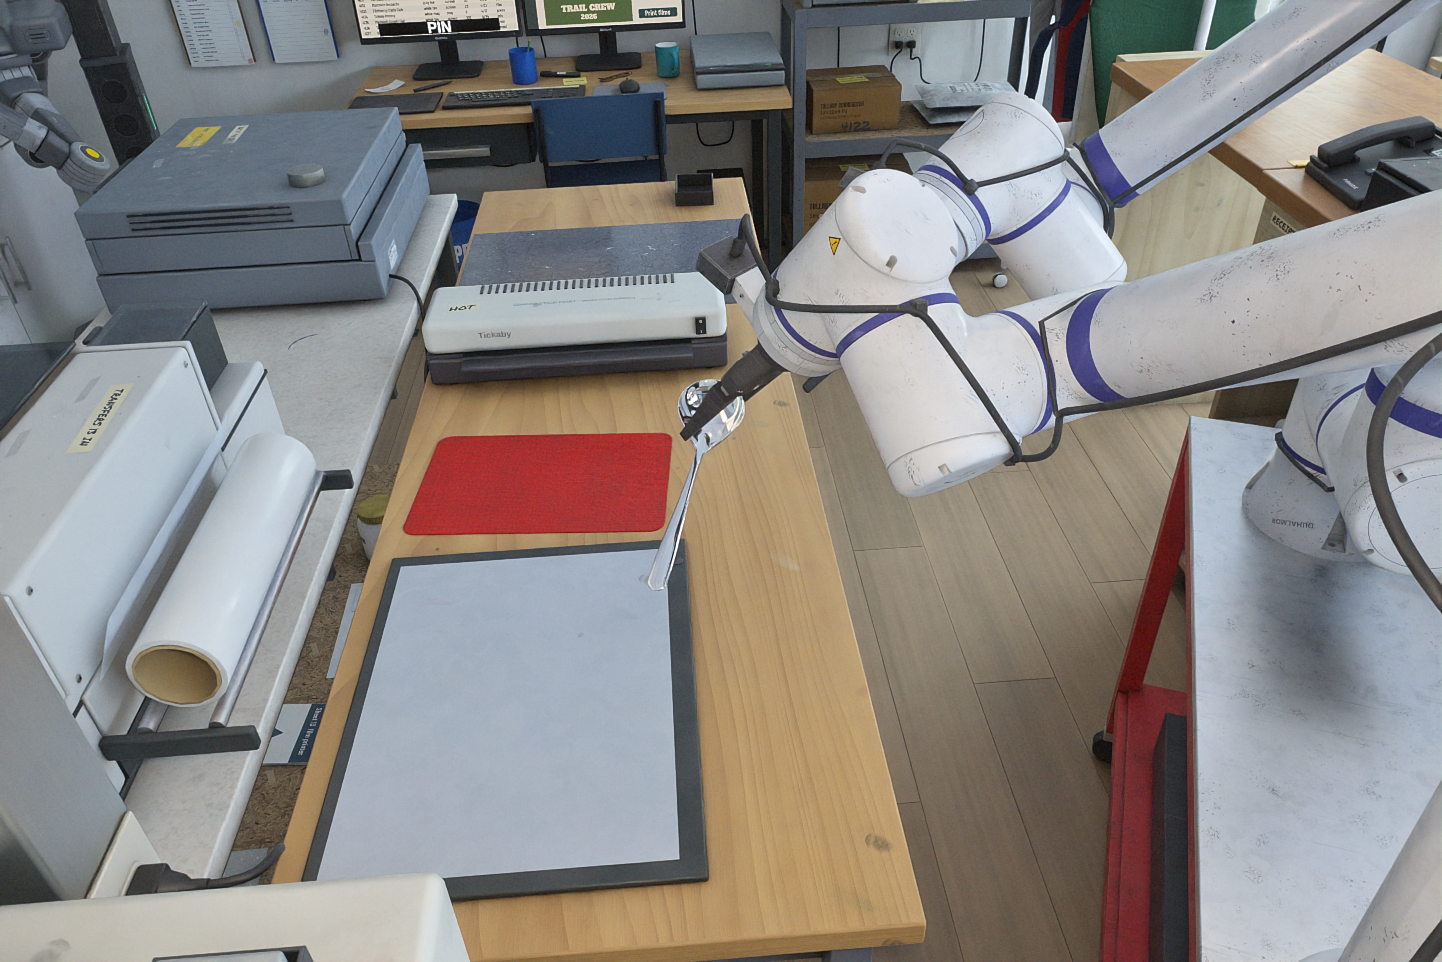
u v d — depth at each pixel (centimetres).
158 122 379.8
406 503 138.0
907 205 77.4
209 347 134.2
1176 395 64.3
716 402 96.2
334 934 55.5
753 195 400.0
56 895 61.4
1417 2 99.2
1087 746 211.0
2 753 56.9
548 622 117.6
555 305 159.5
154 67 368.8
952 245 77.9
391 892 57.3
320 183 179.8
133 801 100.7
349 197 177.6
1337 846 101.7
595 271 194.1
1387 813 104.5
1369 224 55.0
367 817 97.3
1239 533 140.2
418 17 346.3
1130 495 277.1
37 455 101.2
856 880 91.2
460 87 343.8
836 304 78.3
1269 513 138.8
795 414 152.3
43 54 288.4
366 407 158.0
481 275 194.4
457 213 386.4
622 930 88.2
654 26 352.5
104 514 99.4
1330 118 213.5
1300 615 127.4
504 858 93.3
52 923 56.5
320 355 171.7
